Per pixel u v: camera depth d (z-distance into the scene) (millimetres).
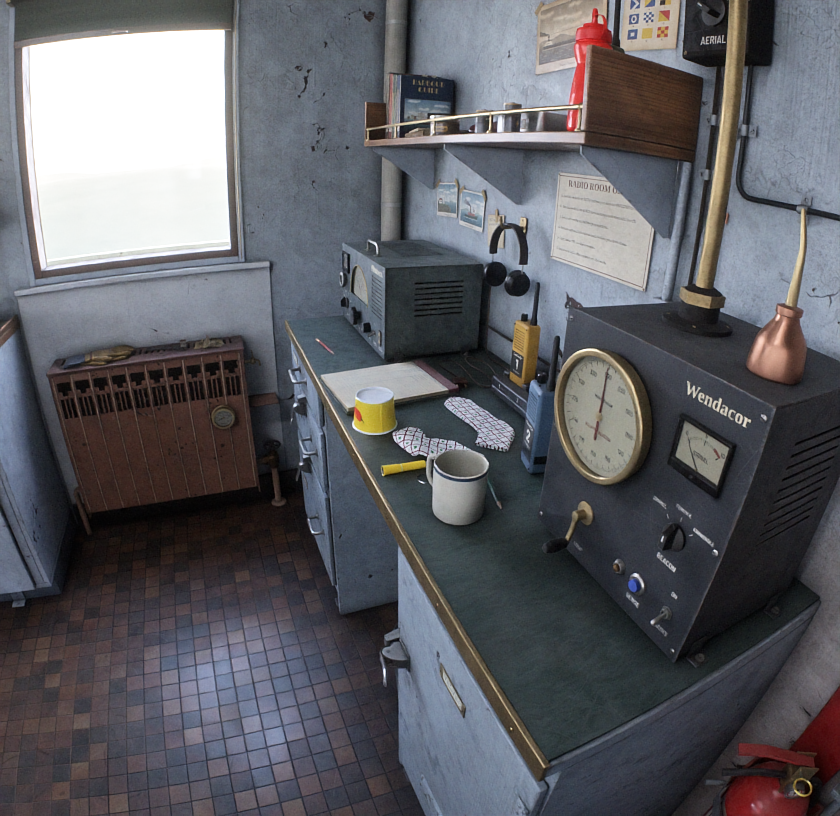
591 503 664
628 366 560
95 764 1074
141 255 1708
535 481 903
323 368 1324
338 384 1202
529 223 1215
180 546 1907
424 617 765
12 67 1223
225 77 1534
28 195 1420
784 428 429
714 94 671
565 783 490
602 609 636
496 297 1412
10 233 1444
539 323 1242
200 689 1353
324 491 1509
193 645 1495
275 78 1603
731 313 743
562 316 1154
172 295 1765
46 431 1754
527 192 1200
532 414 894
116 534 1926
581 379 637
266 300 1915
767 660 619
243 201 1741
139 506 2008
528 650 579
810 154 567
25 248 1480
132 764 1100
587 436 641
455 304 1376
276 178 1753
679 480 517
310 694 1383
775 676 697
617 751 507
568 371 650
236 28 1473
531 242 1220
